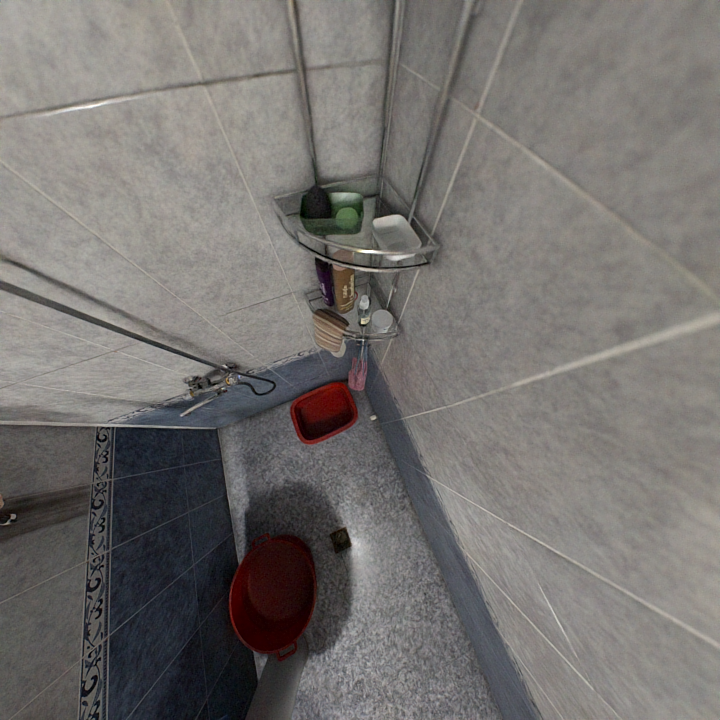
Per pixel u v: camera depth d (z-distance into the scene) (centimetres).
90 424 78.9
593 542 22.6
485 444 37.2
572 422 20.8
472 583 73.2
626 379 15.6
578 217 15.1
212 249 39.3
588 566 24.2
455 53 18.0
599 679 28.2
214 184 30.6
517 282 21.6
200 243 37.4
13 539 52.1
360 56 24.5
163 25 18.1
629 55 10.5
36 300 30.2
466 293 29.4
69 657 53.4
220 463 149.1
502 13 14.6
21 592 50.2
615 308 14.9
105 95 20.1
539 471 27.1
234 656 100.6
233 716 88.4
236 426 162.1
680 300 11.9
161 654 73.2
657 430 14.7
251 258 44.5
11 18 15.1
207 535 114.3
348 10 21.2
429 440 66.1
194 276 42.7
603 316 15.7
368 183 39.5
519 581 41.1
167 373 69.8
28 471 59.0
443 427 52.5
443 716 103.2
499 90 16.7
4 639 45.5
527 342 22.9
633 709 24.2
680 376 12.9
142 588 75.8
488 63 16.7
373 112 30.0
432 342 43.6
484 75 17.3
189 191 30.1
